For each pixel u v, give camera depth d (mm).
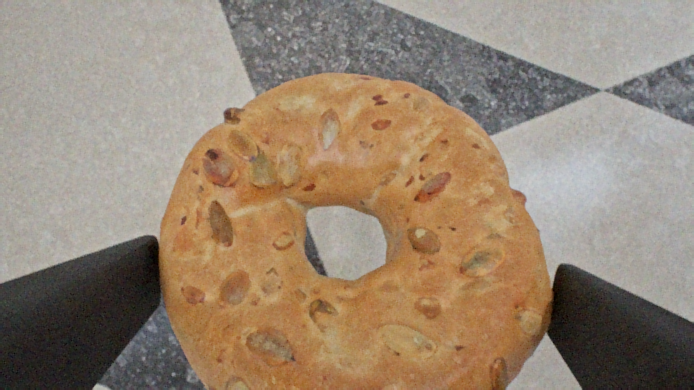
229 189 112
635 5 272
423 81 270
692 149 265
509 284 102
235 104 269
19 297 77
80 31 274
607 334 91
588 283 102
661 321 83
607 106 268
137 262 108
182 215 112
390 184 123
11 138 269
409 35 272
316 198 126
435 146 119
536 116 267
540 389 255
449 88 269
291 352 94
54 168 267
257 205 115
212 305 102
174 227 112
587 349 98
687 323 83
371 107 124
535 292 105
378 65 271
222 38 273
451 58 271
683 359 72
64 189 266
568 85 269
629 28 271
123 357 258
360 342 98
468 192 112
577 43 271
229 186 111
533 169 265
